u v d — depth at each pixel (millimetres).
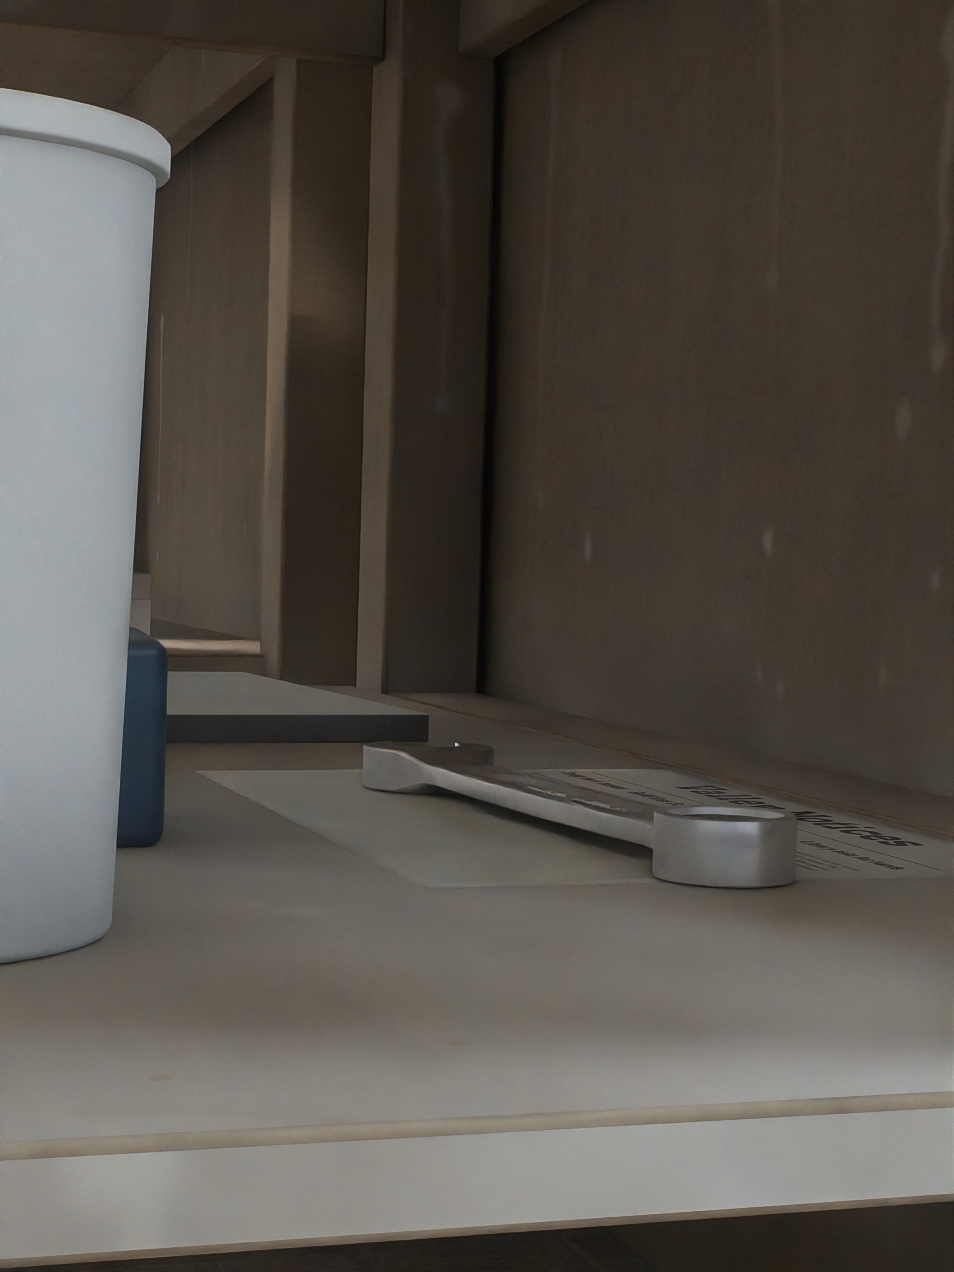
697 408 1076
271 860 617
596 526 1197
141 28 1302
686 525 1086
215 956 473
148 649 629
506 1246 1136
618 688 1165
